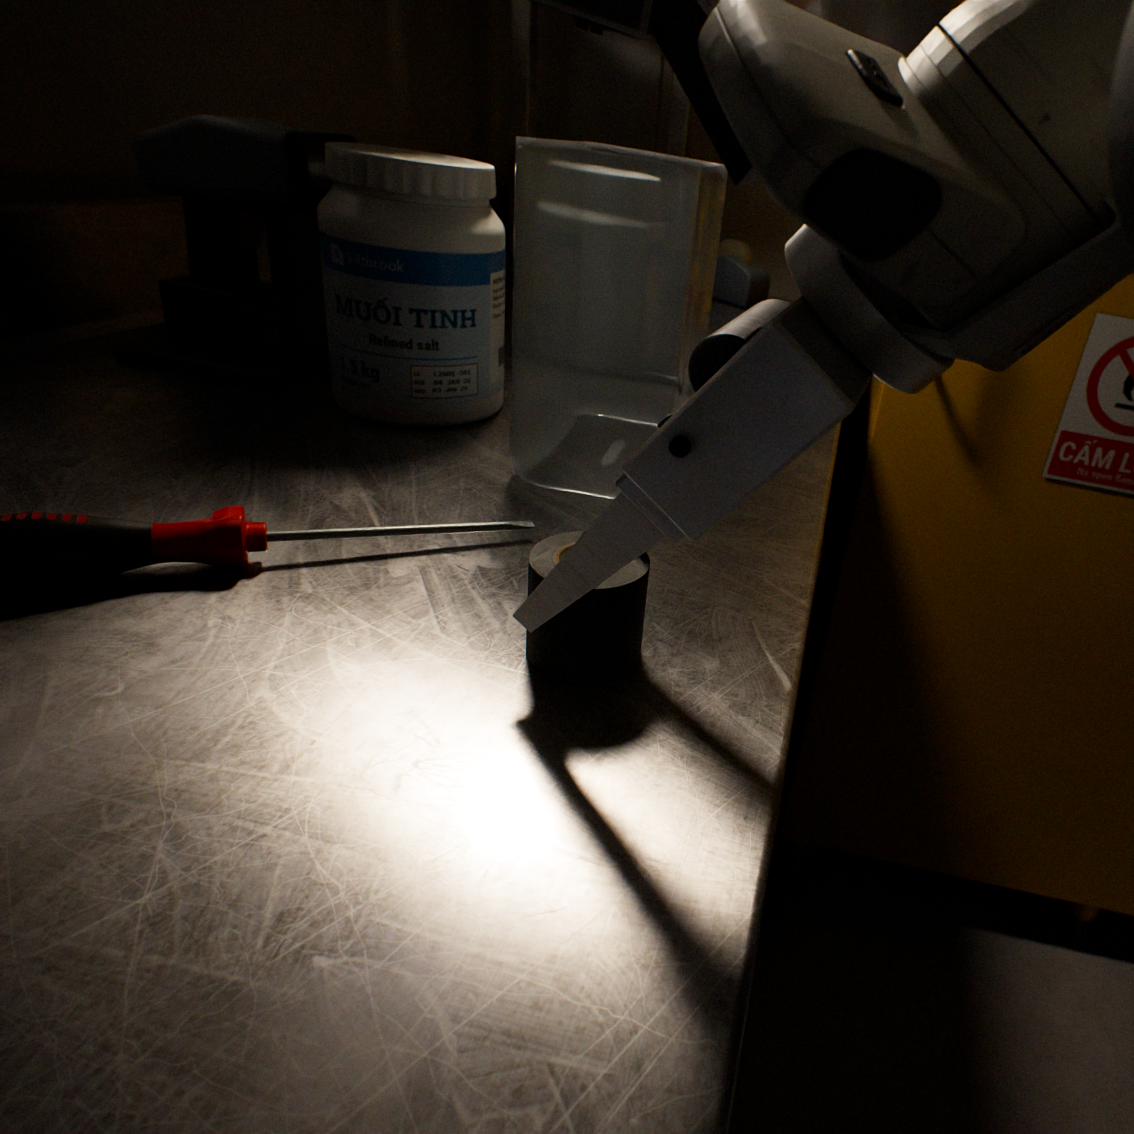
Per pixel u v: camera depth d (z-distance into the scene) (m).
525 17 1.132
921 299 0.204
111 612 0.327
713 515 0.236
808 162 0.168
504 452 0.539
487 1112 0.187
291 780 0.264
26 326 0.559
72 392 0.518
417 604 0.365
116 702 0.283
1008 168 0.189
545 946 0.226
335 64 0.918
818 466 0.611
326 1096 0.184
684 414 0.223
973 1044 1.138
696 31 0.221
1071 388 0.908
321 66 0.896
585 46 1.235
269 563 0.376
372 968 0.213
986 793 1.173
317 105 0.903
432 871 0.242
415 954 0.218
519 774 0.282
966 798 1.182
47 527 0.322
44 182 0.625
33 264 0.555
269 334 0.613
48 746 0.261
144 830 0.239
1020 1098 1.081
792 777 1.212
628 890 0.246
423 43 1.077
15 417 0.473
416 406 0.543
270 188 0.530
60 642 0.306
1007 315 0.207
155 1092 0.180
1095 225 0.194
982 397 0.927
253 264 0.595
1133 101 0.111
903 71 0.205
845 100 0.172
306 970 0.209
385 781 0.270
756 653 0.372
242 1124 0.177
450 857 0.247
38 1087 0.177
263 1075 0.186
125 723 0.275
